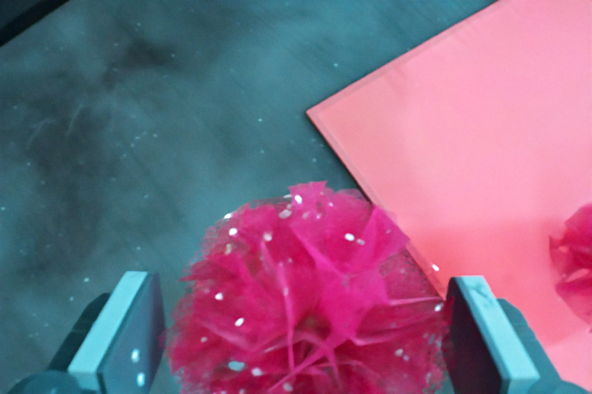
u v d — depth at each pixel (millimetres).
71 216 246
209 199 252
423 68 276
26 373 224
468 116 270
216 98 268
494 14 290
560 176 263
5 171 250
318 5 287
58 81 266
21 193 248
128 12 280
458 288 110
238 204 252
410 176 258
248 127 264
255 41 278
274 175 257
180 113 264
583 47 288
